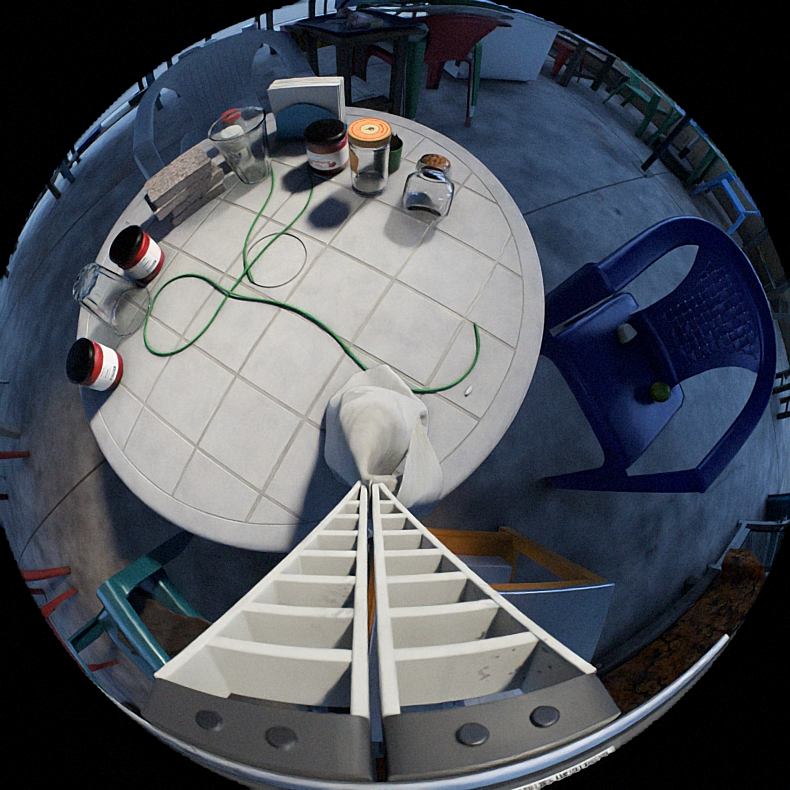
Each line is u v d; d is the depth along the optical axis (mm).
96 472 1016
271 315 421
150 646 374
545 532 1107
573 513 1122
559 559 691
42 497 957
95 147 1255
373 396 307
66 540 948
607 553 1109
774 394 1332
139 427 389
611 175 1391
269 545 383
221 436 397
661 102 1242
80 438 1026
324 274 434
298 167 458
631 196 1381
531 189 1310
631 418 740
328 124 385
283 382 411
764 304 423
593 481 874
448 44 776
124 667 871
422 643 61
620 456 734
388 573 85
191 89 616
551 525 1112
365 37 525
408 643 61
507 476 1125
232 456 394
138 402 393
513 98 1435
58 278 1105
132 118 1301
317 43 728
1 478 854
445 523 1091
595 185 1360
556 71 1497
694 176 1310
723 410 1245
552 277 1245
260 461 396
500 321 441
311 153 409
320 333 422
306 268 433
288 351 417
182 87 582
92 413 384
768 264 1280
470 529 1093
